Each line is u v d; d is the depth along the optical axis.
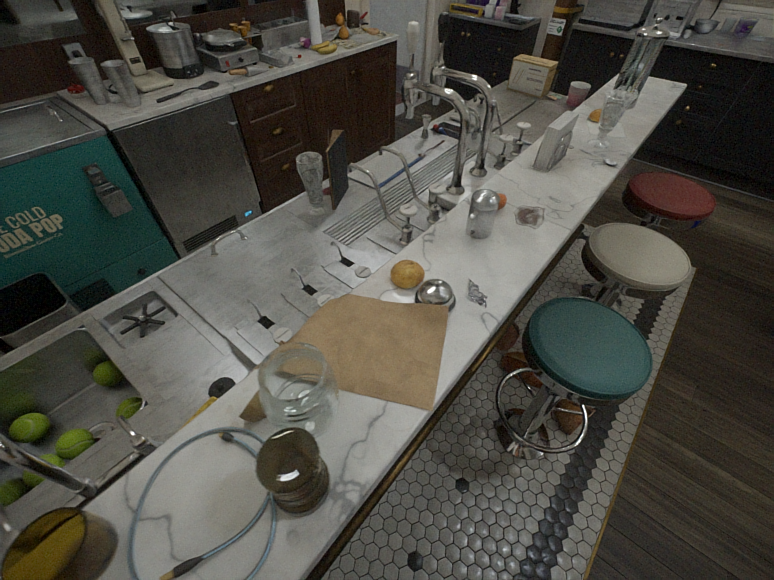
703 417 1.707
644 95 1.557
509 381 1.811
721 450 1.608
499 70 3.745
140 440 0.640
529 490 1.484
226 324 0.889
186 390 0.784
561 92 3.367
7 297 1.580
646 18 3.146
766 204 2.900
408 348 0.673
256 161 2.259
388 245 1.011
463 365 0.656
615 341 1.086
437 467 1.535
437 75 1.097
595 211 2.801
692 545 1.372
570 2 3.245
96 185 1.676
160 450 0.548
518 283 0.796
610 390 0.991
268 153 2.301
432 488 1.480
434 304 0.714
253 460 0.540
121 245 1.882
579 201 1.014
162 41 1.843
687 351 1.952
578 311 1.163
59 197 1.594
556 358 1.046
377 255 0.989
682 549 1.363
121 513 0.493
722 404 1.753
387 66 2.746
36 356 0.851
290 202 1.260
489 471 1.528
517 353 1.846
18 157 1.437
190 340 0.870
